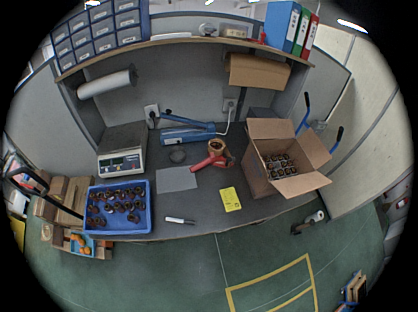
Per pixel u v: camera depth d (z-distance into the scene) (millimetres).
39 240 685
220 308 770
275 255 1086
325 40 704
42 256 573
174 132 775
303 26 271
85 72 427
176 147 754
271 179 634
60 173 955
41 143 584
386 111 375
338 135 522
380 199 1372
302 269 953
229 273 995
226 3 3796
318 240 1132
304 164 608
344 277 724
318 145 537
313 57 566
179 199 615
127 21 232
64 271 632
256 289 883
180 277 951
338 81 710
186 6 3781
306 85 777
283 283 890
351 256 883
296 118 1076
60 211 823
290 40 345
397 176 332
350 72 594
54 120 529
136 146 631
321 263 949
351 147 896
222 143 774
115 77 419
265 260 1062
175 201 608
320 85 769
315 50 515
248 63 484
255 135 612
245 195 645
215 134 806
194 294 857
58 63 211
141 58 503
